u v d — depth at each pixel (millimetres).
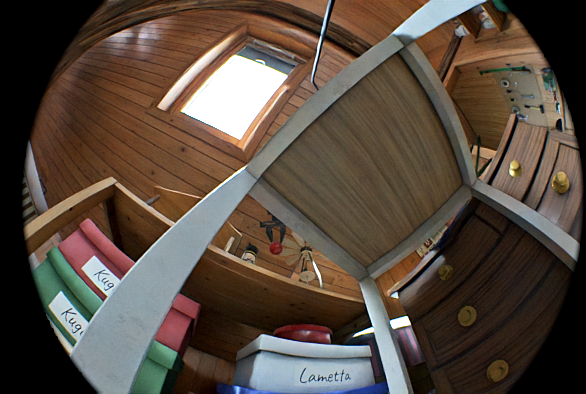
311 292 387
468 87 1323
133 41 571
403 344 373
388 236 407
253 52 1086
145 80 672
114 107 589
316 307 423
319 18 981
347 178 339
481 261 253
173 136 754
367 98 268
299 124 261
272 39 1060
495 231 245
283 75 1146
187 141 781
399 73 239
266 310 434
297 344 272
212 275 366
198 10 640
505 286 156
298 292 386
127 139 646
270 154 283
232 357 731
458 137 255
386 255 426
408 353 335
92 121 508
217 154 830
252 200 869
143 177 686
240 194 228
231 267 348
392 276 939
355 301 416
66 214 107
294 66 1182
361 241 411
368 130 295
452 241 362
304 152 316
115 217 292
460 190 336
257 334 802
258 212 874
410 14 1349
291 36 1016
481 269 238
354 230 395
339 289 972
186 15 741
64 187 393
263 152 281
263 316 455
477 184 290
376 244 418
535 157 136
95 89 478
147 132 697
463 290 259
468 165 281
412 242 383
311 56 1148
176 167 756
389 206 368
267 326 494
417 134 293
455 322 233
